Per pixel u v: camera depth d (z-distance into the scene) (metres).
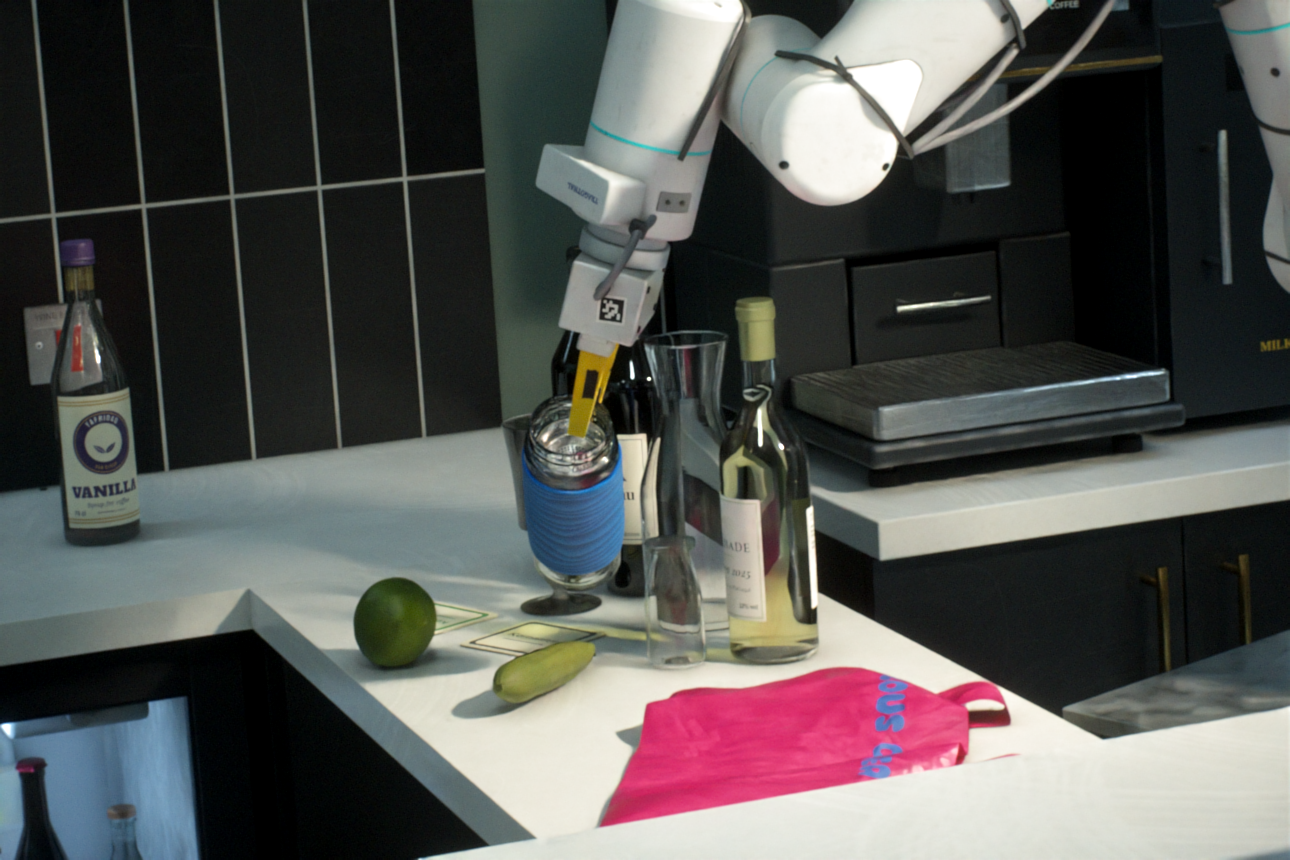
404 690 2.722
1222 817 1.637
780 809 1.696
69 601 3.109
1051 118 3.592
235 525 3.392
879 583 3.256
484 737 2.571
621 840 1.663
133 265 3.643
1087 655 3.346
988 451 3.352
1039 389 3.370
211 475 3.655
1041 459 3.455
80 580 3.192
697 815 1.695
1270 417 3.593
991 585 3.298
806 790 2.324
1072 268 3.628
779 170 2.441
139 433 3.670
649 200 2.547
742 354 2.708
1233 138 3.471
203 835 3.178
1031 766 1.740
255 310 3.696
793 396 3.514
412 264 3.751
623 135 2.538
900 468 3.456
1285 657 2.787
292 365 3.719
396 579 2.791
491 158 3.772
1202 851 1.589
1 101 3.570
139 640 3.088
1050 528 3.284
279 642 3.019
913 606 3.272
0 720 3.092
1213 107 3.458
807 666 2.715
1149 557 3.355
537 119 3.784
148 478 3.661
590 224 2.595
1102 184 3.585
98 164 3.614
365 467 3.643
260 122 3.669
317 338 3.725
